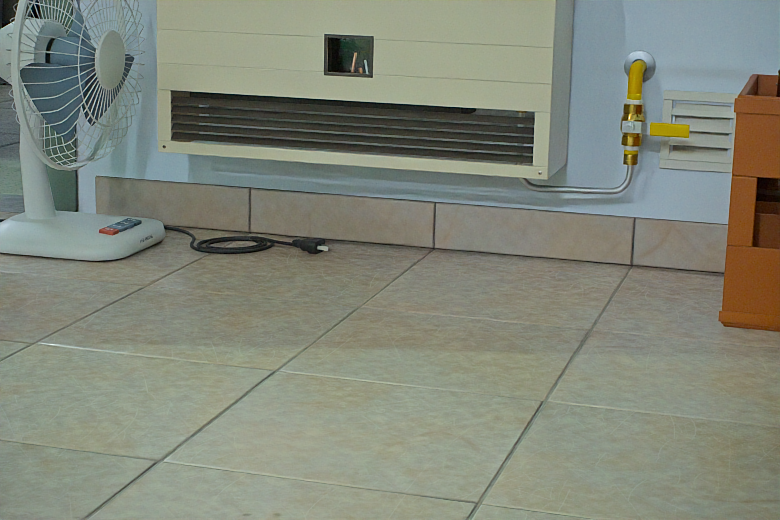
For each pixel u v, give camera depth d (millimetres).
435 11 2124
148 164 2484
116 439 1481
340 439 1496
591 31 2231
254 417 1556
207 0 2219
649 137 2238
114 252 2225
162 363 1734
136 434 1496
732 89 2189
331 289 2095
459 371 1730
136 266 2204
